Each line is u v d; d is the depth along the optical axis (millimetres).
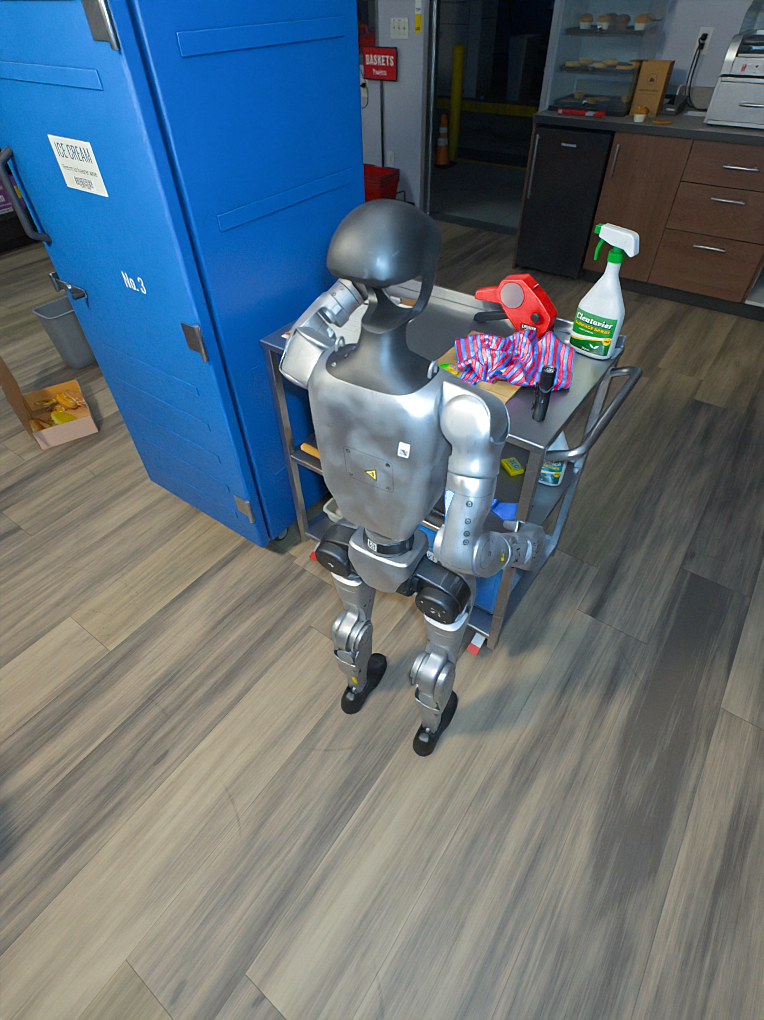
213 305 1255
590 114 3013
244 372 1419
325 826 1327
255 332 1393
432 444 709
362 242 566
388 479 771
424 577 974
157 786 1400
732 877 1236
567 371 1174
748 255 2948
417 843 1297
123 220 1174
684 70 3114
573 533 1999
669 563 1889
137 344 1477
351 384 700
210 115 1062
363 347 682
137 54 917
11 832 1331
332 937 1173
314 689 1582
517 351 1211
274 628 1733
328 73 1250
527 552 937
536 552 969
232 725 1511
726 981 1110
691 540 1963
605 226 1081
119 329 1488
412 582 986
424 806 1354
